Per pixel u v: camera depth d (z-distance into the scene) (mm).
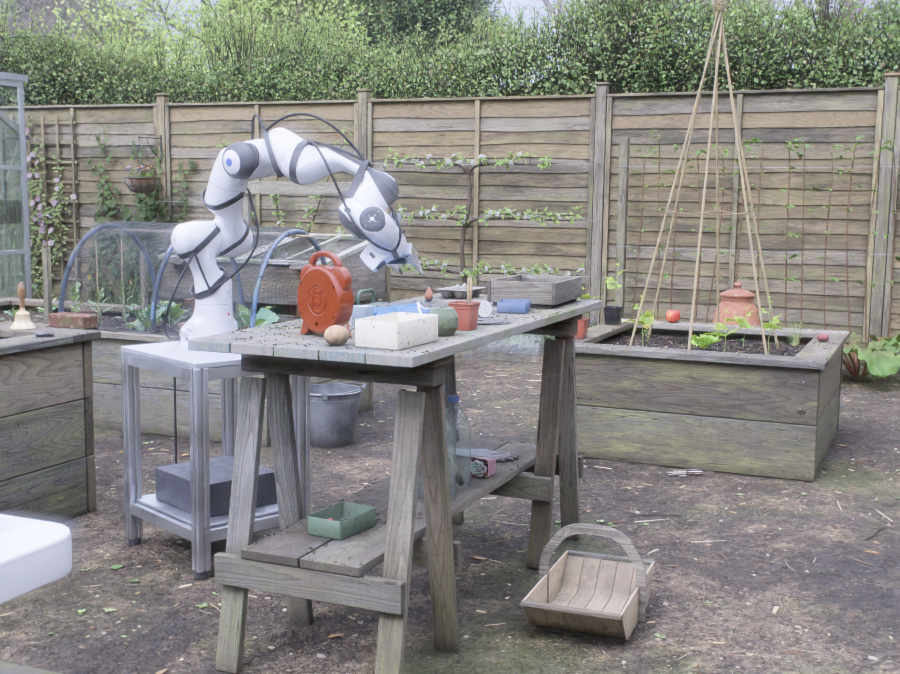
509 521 3891
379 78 9775
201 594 3153
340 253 7366
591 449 4832
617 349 4713
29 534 1247
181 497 3437
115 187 9869
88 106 9849
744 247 7812
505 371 7121
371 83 9394
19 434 3624
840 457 4912
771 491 4327
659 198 8005
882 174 7391
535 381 6774
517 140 8370
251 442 2655
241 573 2608
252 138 3320
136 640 2831
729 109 7747
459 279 8682
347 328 2601
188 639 2834
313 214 9127
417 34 9894
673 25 8543
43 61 11512
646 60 8700
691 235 7951
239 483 2661
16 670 2661
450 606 2742
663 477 4530
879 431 5453
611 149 8104
